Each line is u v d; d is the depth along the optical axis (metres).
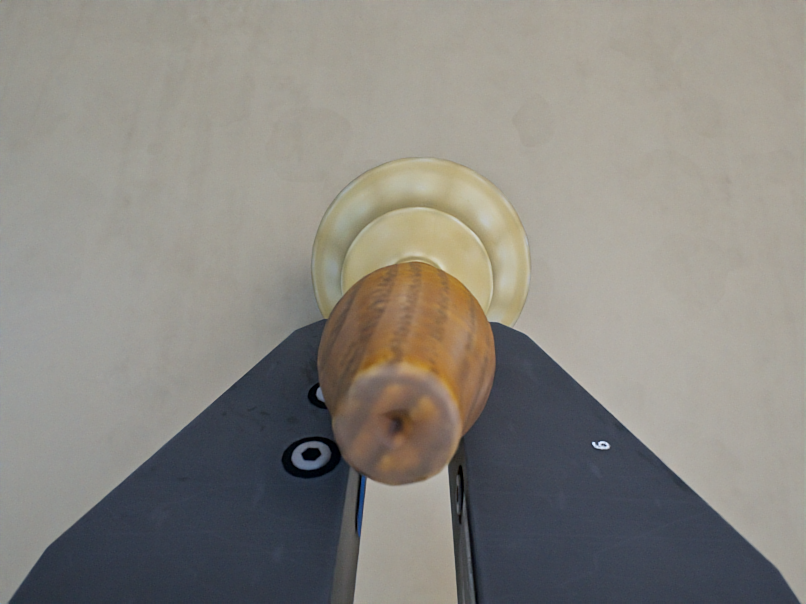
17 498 0.229
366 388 0.054
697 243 0.289
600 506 0.071
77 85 0.294
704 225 0.293
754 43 0.336
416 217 0.155
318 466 0.076
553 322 0.270
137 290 0.261
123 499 0.071
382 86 0.307
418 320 0.063
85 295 0.259
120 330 0.254
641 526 0.068
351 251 0.158
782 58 0.333
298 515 0.069
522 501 0.071
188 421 0.244
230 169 0.285
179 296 0.261
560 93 0.314
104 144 0.284
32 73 0.295
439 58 0.316
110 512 0.070
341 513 0.069
